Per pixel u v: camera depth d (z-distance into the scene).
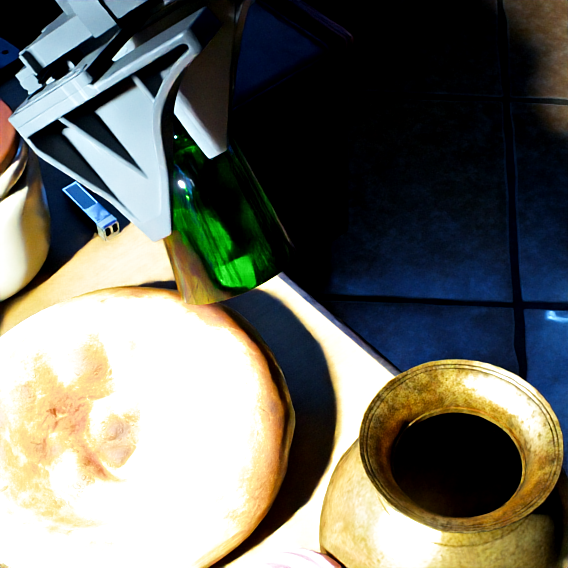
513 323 1.754
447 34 2.187
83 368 0.770
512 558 0.595
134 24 0.502
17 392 0.754
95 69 0.475
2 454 0.731
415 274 1.819
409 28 2.201
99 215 0.894
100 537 0.688
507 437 0.694
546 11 2.225
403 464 0.719
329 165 1.629
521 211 1.896
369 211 1.906
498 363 1.708
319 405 0.793
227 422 0.734
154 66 0.478
